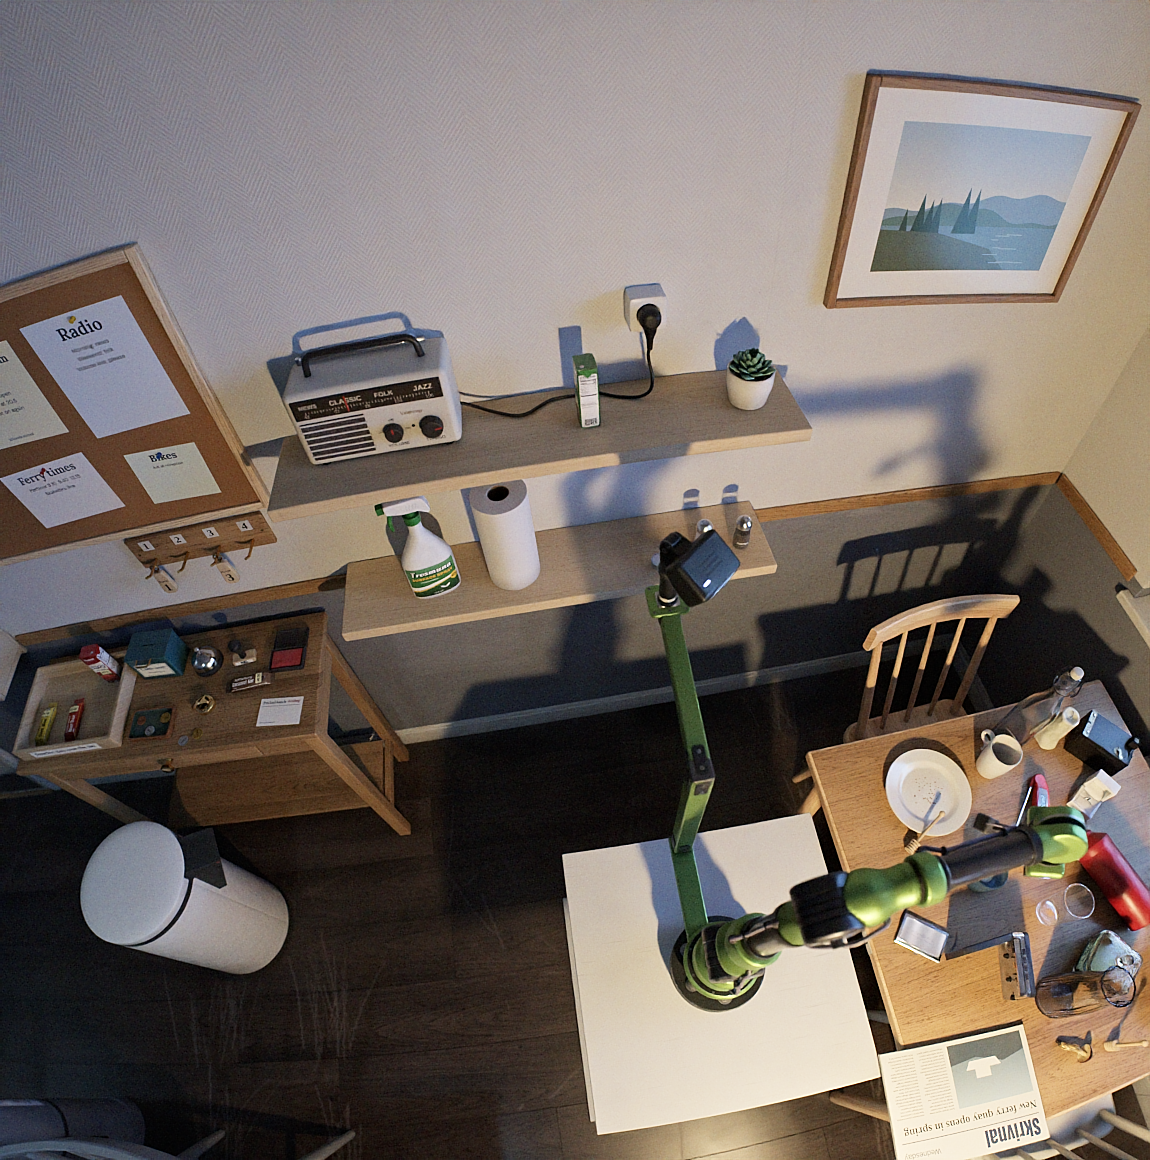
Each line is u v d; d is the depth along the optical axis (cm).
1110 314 116.5
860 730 160.5
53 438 100.7
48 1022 162.5
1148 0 67.4
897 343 118.2
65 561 126.1
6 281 78.3
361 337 101.2
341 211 84.0
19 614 136.0
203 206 78.6
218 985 172.2
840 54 75.1
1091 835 111.2
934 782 126.0
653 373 117.1
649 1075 100.8
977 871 65.9
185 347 93.4
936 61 76.1
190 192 76.6
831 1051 100.8
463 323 102.7
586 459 105.6
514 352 108.9
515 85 74.6
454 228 89.5
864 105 80.1
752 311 109.0
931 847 69.6
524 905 186.1
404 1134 149.5
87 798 148.7
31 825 201.7
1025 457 150.9
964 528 171.8
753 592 180.2
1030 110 81.3
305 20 63.3
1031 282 107.9
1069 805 120.5
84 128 66.0
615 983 110.3
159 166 72.7
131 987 170.6
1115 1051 92.9
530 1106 153.6
